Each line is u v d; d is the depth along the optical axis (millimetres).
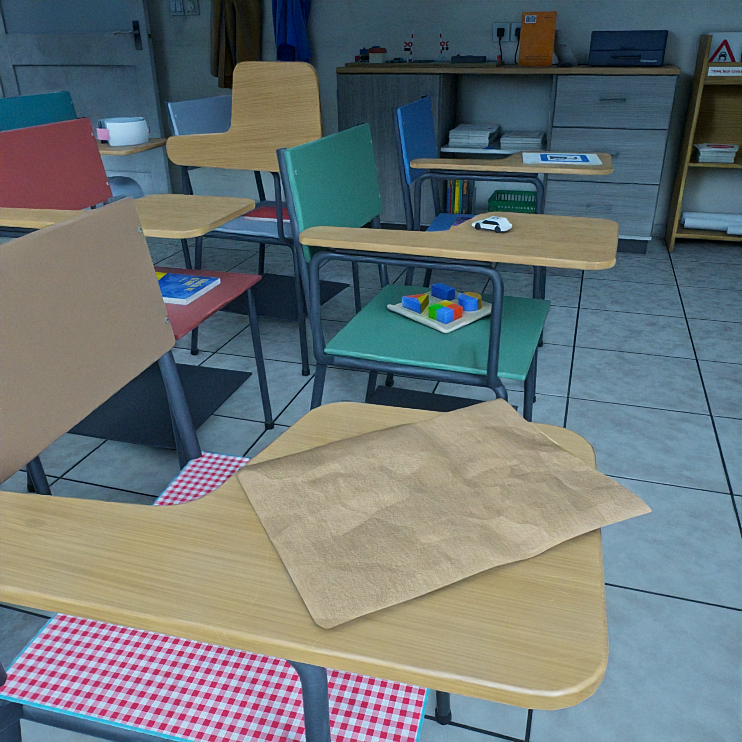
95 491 1700
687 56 3371
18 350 670
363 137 1510
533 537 453
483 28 3583
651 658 1231
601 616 397
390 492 502
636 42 3163
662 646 1255
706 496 1658
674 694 1164
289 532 463
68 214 1315
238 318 2732
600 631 387
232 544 457
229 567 437
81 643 692
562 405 2069
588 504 477
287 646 383
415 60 3541
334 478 515
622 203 3349
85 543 459
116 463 1811
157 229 1206
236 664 667
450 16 3605
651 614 1324
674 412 2025
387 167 3613
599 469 1765
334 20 3783
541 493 485
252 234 2149
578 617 397
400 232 1171
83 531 470
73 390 740
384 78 3431
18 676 656
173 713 619
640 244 3458
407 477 515
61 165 1617
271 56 3965
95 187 1724
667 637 1273
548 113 3650
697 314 2723
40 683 649
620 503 482
